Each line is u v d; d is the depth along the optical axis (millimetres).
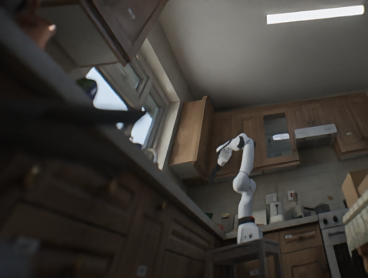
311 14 2364
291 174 2629
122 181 660
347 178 1136
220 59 2708
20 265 157
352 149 2592
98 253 549
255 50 2698
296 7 2372
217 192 2500
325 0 2370
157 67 2187
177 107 2520
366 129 2795
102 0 1001
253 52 2716
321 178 2585
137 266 693
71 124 281
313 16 2374
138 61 2001
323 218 1879
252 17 2370
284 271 1648
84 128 528
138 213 723
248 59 2783
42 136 229
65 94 456
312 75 3203
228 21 2356
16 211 378
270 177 2609
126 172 682
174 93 2486
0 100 224
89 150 246
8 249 156
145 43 1974
